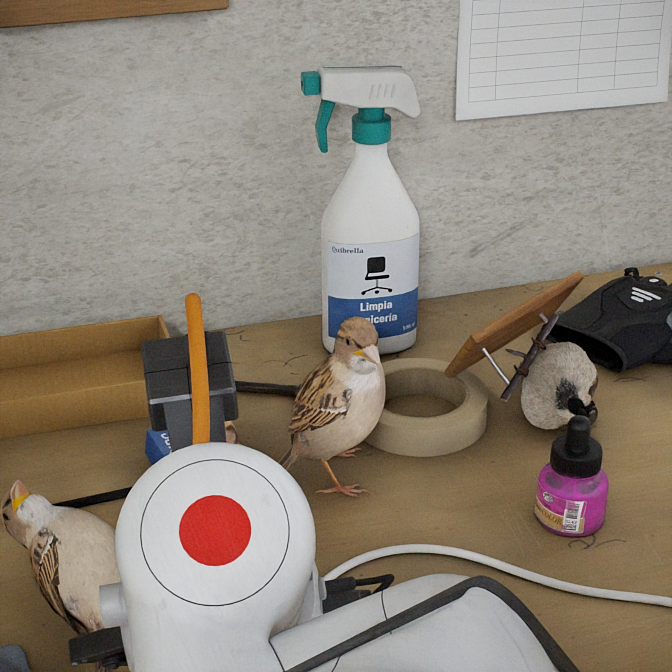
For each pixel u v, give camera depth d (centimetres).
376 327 116.8
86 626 84.8
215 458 49.0
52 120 111.5
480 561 93.0
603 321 119.5
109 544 85.8
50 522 87.0
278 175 120.0
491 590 43.2
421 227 127.0
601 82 124.7
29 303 118.7
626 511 98.5
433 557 93.9
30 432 107.6
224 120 116.0
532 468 103.4
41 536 86.3
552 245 132.4
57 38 108.4
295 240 123.6
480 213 128.2
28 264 116.9
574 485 94.4
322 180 121.6
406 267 114.9
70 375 114.9
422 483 101.7
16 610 89.1
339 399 96.4
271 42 114.0
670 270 133.4
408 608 45.5
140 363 116.7
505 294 129.0
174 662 46.4
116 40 109.9
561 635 86.8
